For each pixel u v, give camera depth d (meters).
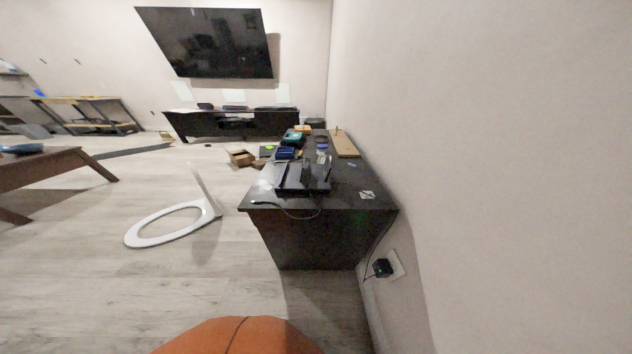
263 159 1.694
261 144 2.349
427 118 0.298
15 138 2.487
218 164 1.709
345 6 1.108
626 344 0.108
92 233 0.883
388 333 0.435
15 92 2.516
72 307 0.585
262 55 2.075
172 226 0.934
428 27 0.299
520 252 0.163
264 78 2.305
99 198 1.162
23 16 1.909
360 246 0.516
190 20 1.801
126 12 1.885
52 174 1.032
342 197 0.390
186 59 2.113
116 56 2.187
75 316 0.562
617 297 0.111
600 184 0.118
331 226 0.417
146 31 2.005
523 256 0.161
